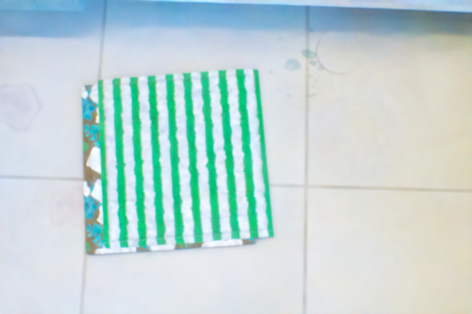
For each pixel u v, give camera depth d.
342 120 1.264
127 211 1.214
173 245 1.205
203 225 1.209
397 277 1.202
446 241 1.216
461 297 1.194
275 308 1.190
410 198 1.233
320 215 1.226
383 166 1.246
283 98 1.273
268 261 1.208
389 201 1.231
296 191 1.235
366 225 1.222
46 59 1.290
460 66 1.288
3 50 1.294
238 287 1.198
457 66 1.288
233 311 1.189
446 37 1.301
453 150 1.252
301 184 1.238
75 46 1.295
